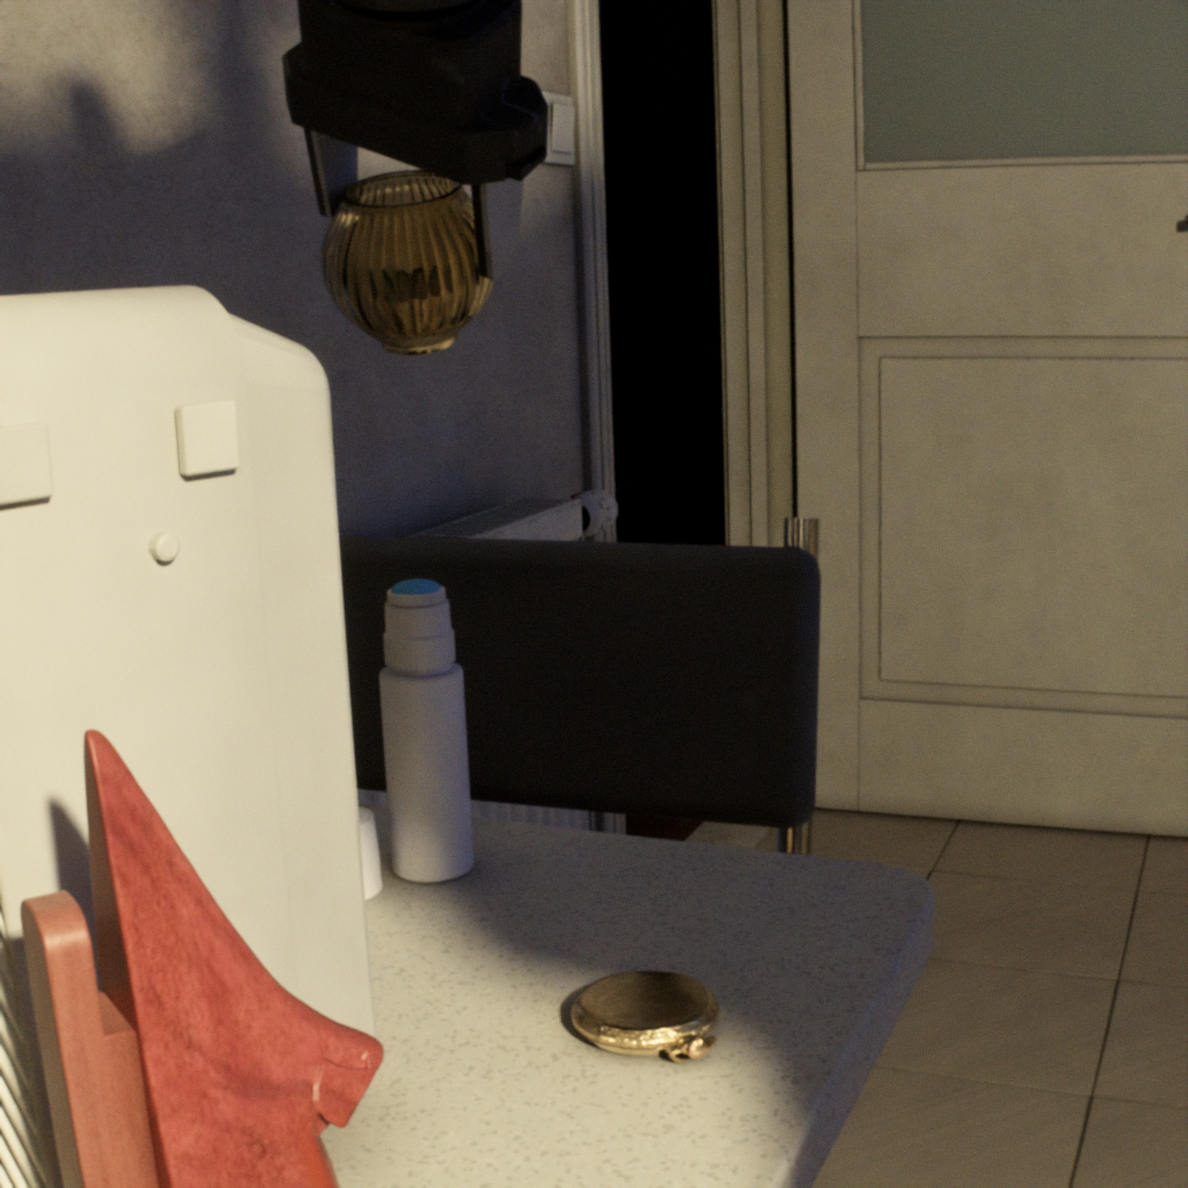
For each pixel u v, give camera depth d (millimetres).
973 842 2641
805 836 937
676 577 927
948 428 2599
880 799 2776
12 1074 326
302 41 626
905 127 2535
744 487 2805
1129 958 2160
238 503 342
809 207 2605
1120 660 2571
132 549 323
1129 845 2588
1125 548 2531
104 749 269
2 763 305
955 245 2530
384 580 995
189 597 335
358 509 1444
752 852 616
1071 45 2410
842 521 2698
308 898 378
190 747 340
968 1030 1982
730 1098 430
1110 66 2395
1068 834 2655
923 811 2751
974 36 2462
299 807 373
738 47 2642
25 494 298
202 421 328
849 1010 479
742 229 2708
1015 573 2607
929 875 2511
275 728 362
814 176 2591
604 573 943
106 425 315
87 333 313
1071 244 2461
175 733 336
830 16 2523
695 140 6113
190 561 334
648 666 938
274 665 360
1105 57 2394
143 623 327
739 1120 418
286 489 362
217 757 345
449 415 1596
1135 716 2579
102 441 315
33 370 302
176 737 336
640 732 943
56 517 309
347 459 1422
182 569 333
